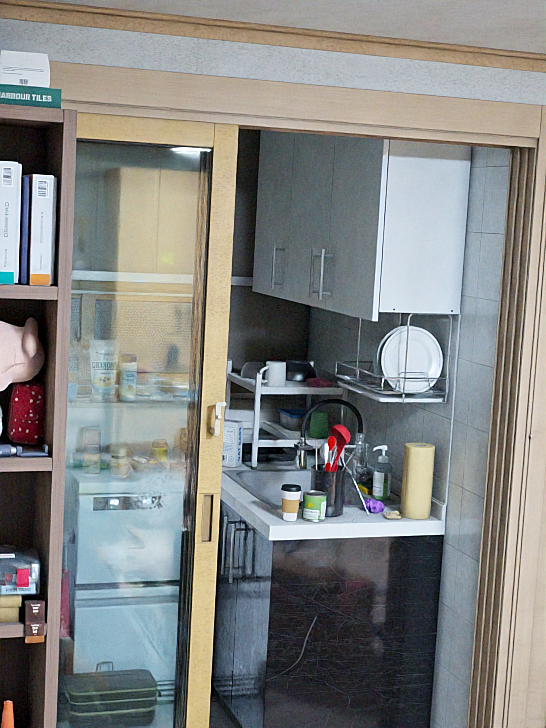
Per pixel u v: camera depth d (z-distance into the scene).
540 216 3.495
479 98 3.399
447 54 3.338
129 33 3.077
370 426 4.571
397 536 3.945
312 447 4.361
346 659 3.945
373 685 3.988
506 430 3.619
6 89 2.737
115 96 3.077
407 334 3.892
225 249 3.241
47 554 2.908
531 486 3.589
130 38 3.080
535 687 3.699
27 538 3.144
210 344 3.262
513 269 3.598
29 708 3.170
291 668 3.889
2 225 2.769
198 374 3.278
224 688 4.312
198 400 3.293
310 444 4.689
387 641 3.983
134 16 3.046
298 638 3.883
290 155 4.570
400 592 3.975
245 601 4.094
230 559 4.112
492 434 3.705
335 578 3.896
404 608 3.987
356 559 3.910
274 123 3.230
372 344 4.563
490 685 3.697
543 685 3.707
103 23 3.042
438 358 3.993
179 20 3.076
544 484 3.616
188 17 3.074
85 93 3.053
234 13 2.996
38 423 2.977
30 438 2.971
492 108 3.404
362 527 3.898
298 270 4.471
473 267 3.833
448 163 3.831
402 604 3.983
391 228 3.800
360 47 3.258
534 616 3.665
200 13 3.024
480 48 3.333
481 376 3.775
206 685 3.386
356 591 3.925
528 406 3.558
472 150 3.849
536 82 3.447
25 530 3.140
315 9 2.875
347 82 3.273
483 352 3.765
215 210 3.219
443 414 4.003
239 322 5.123
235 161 3.219
